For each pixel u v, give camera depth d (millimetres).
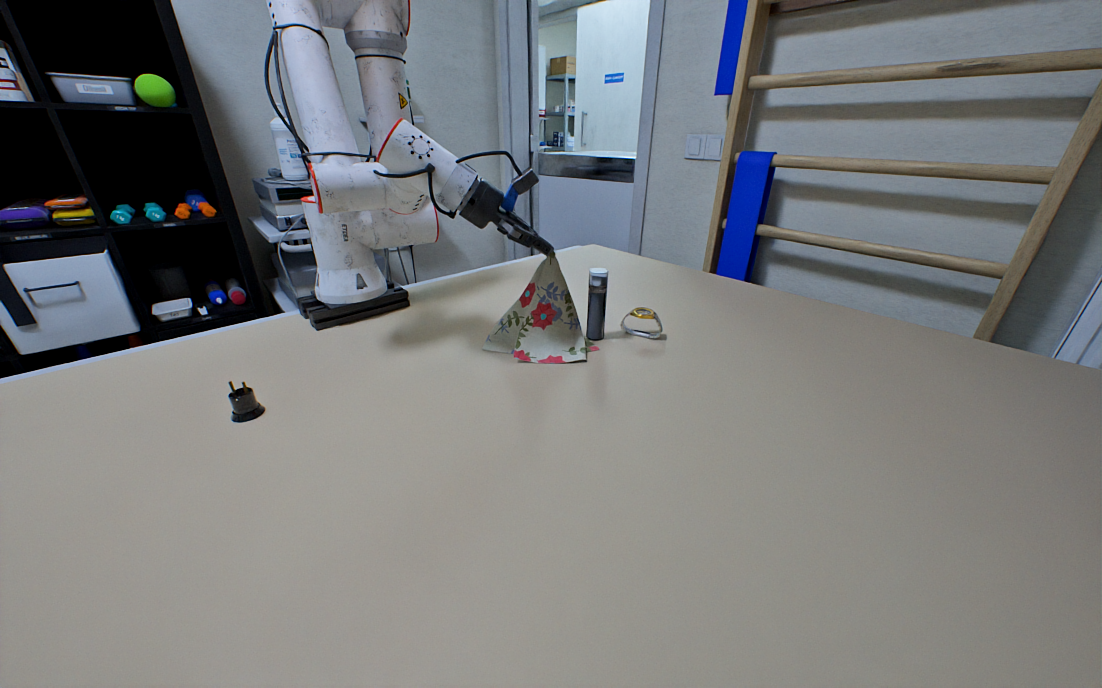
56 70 1334
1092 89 891
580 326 847
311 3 715
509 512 464
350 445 558
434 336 859
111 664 326
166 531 434
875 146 1187
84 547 416
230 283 1676
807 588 391
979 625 364
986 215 1060
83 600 370
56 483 490
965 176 997
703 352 817
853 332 914
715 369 758
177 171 1595
